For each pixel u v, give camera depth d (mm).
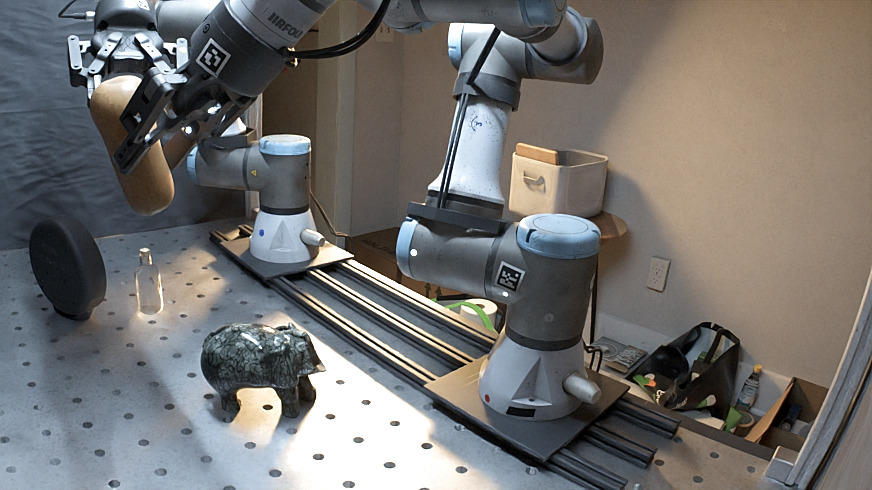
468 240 583
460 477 478
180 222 1194
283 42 430
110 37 566
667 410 549
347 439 542
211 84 444
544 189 1800
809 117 1318
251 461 497
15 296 786
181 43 610
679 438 490
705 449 458
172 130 445
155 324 765
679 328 1724
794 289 1359
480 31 629
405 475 484
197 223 1217
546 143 2199
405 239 623
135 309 803
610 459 477
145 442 511
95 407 550
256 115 1237
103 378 611
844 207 1219
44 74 972
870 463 162
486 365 609
